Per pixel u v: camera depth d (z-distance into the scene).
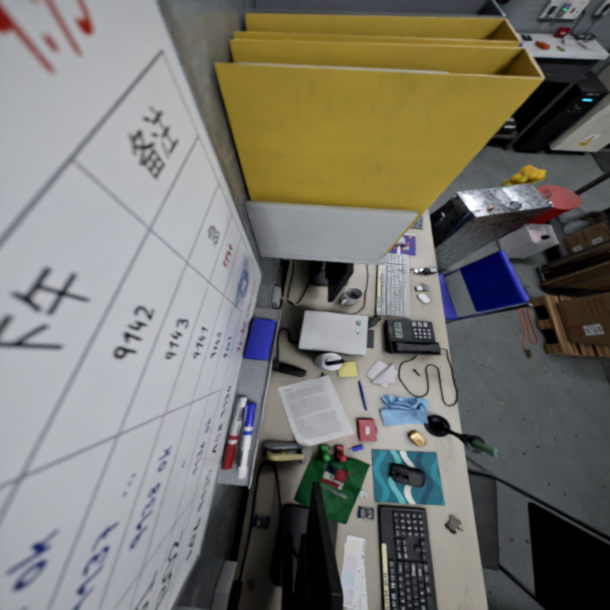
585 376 1.550
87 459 0.108
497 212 1.100
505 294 0.988
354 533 0.672
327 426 0.787
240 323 0.360
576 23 1.847
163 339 0.156
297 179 0.301
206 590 0.425
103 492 0.121
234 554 0.734
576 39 1.854
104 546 0.127
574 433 1.409
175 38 0.125
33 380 0.081
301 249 0.452
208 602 0.456
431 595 0.607
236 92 0.207
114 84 0.096
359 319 0.784
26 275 0.074
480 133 0.222
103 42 0.089
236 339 0.349
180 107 0.141
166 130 0.131
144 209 0.122
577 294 1.811
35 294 0.078
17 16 0.064
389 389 0.838
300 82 0.195
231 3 0.211
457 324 1.706
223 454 0.356
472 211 1.088
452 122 0.214
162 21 0.117
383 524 0.670
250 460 0.353
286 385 0.843
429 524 0.680
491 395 1.499
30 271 0.075
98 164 0.094
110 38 0.091
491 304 1.045
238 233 0.288
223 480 0.343
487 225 1.209
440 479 0.724
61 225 0.083
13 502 0.080
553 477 1.316
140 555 0.165
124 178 0.107
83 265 0.093
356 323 0.778
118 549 0.139
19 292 0.073
